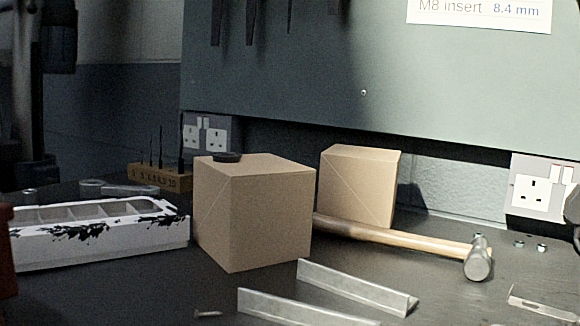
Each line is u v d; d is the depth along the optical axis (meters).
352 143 0.712
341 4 0.649
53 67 0.834
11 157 0.702
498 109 0.547
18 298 0.313
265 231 0.421
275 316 0.325
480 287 0.394
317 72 0.689
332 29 0.664
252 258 0.418
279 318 0.323
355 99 0.661
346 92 0.667
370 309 0.352
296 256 0.450
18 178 0.811
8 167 0.795
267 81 0.744
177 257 0.434
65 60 0.848
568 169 0.495
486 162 0.597
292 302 0.317
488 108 0.554
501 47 0.531
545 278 0.411
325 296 0.372
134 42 0.975
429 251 0.464
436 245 0.459
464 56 0.561
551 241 0.527
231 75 0.785
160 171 0.698
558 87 0.498
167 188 0.688
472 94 0.563
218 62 0.797
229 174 0.394
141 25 0.954
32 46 0.787
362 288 0.359
